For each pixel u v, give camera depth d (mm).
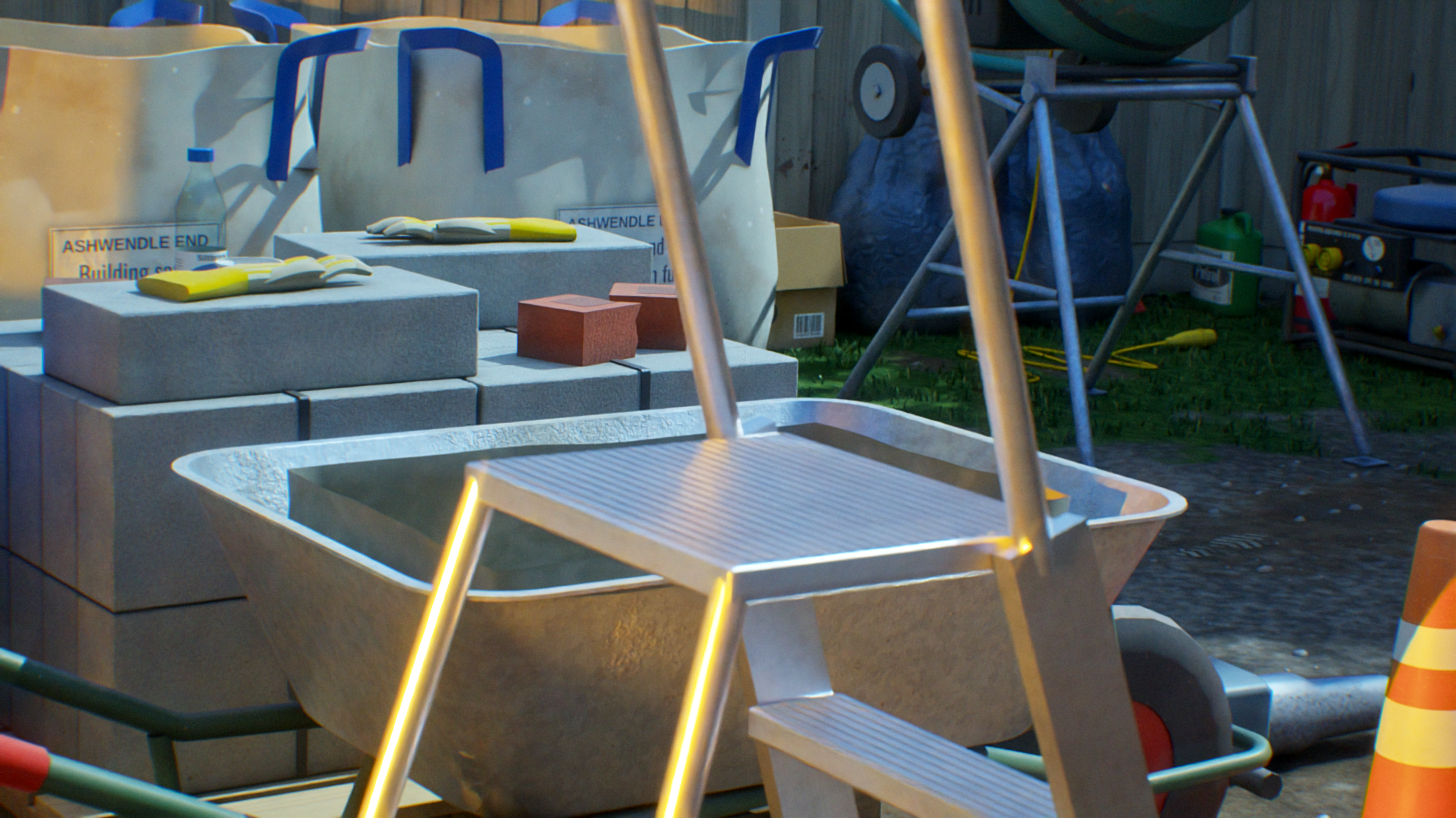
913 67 6028
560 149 5884
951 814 1807
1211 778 3164
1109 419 6282
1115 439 6060
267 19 6294
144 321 3034
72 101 5305
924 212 7227
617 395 3346
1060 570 1679
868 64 6112
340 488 2839
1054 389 6564
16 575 3264
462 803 2533
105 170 5354
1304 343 7306
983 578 2649
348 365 3186
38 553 3200
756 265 6195
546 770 2486
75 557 3111
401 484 2876
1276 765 3852
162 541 3050
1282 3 8089
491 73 5755
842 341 7191
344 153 6051
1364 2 7826
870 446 3065
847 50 7458
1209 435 6142
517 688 2421
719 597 1578
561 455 1849
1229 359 7134
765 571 1585
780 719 1967
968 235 1604
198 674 3103
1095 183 7458
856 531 1672
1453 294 6938
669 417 3148
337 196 6057
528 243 3678
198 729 2811
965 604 2655
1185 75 5875
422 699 1825
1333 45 7936
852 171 7271
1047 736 1698
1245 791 3736
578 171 5914
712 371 1914
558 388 3299
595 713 2477
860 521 1693
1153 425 6215
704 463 1847
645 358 3447
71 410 3085
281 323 3129
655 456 1857
